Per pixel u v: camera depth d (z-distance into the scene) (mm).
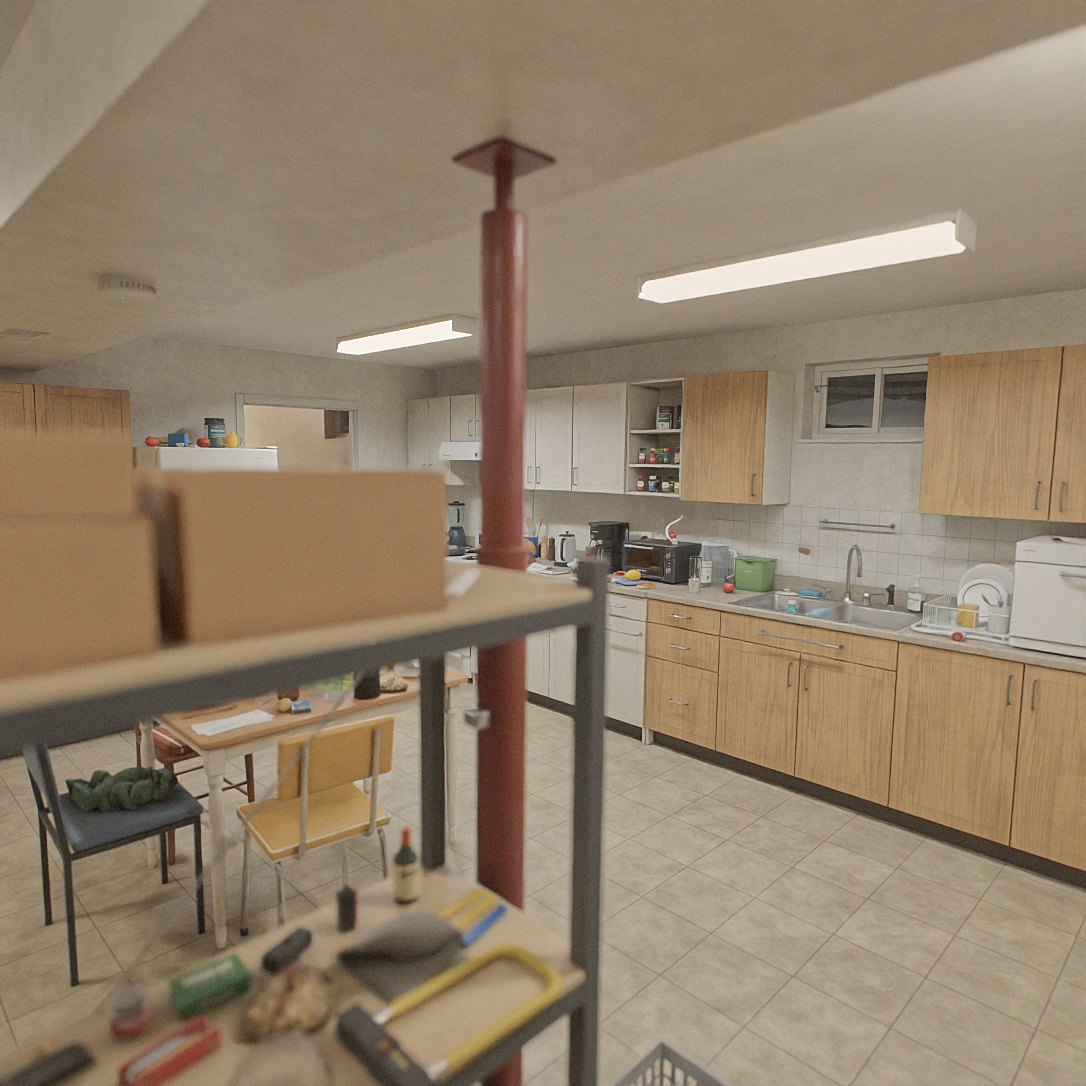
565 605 955
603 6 797
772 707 3725
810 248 2560
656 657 4218
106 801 2441
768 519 4334
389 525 791
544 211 2301
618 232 2504
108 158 1224
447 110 1040
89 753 4105
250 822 2409
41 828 2566
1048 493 3084
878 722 3357
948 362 3316
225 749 2451
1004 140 1758
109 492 603
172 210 1480
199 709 635
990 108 1601
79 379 4582
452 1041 923
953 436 3322
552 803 3575
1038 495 3109
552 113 1046
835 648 3418
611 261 2871
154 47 909
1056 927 2662
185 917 2660
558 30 843
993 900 2822
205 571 671
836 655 3473
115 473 605
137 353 4799
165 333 4703
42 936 2546
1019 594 2961
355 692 2819
